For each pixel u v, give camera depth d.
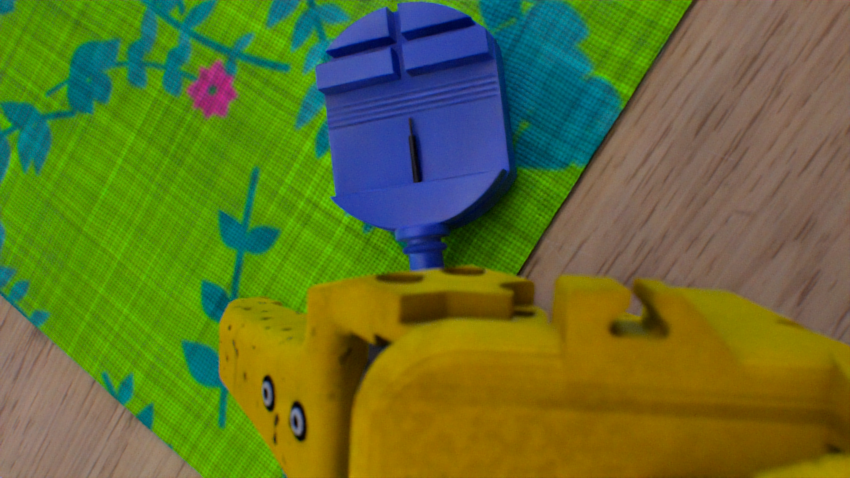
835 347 0.054
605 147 0.169
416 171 0.167
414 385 0.052
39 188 0.225
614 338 0.052
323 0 0.193
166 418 0.206
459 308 0.066
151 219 0.210
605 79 0.168
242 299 0.129
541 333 0.053
